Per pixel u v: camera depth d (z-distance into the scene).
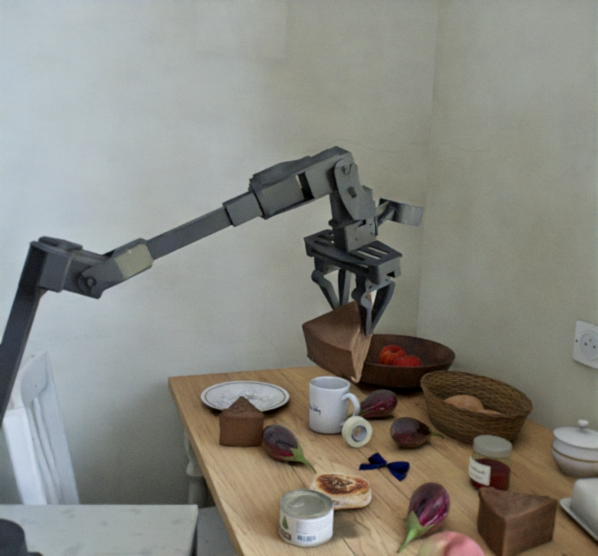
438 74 1.670
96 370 1.510
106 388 1.525
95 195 1.444
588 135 1.183
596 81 1.162
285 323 1.661
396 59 1.647
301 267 1.650
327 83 1.593
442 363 1.416
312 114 1.592
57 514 0.902
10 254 1.403
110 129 1.432
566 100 1.234
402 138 1.691
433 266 1.716
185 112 1.483
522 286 1.370
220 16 1.475
